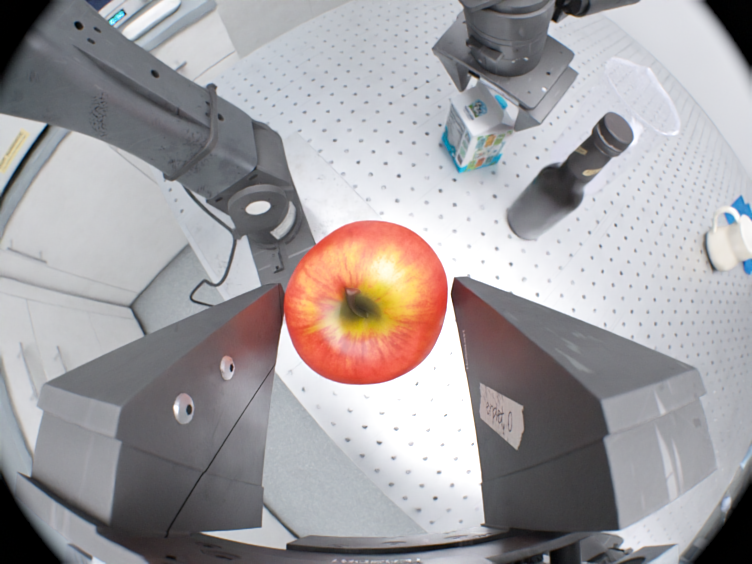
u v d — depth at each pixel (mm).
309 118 421
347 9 485
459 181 392
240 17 1047
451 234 377
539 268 365
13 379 380
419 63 441
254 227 280
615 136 173
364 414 336
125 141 130
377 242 105
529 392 56
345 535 1025
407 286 101
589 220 377
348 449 328
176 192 404
